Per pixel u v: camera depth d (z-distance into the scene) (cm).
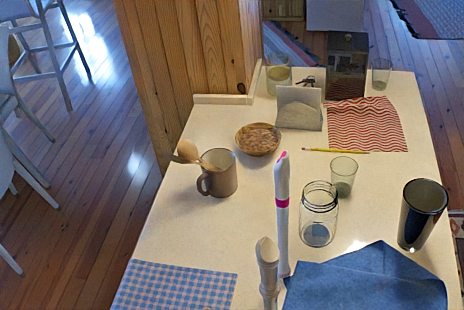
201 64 121.0
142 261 88.3
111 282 188.2
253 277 83.1
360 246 85.5
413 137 108.1
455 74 283.0
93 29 400.4
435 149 229.5
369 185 97.6
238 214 95.6
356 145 108.0
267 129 111.6
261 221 93.4
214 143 114.5
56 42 390.0
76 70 341.1
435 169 98.8
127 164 247.3
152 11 111.9
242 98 124.0
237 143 106.5
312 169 103.5
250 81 131.0
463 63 292.9
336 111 118.2
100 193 231.7
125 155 253.5
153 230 94.5
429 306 73.0
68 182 241.0
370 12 367.2
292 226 91.4
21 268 197.6
